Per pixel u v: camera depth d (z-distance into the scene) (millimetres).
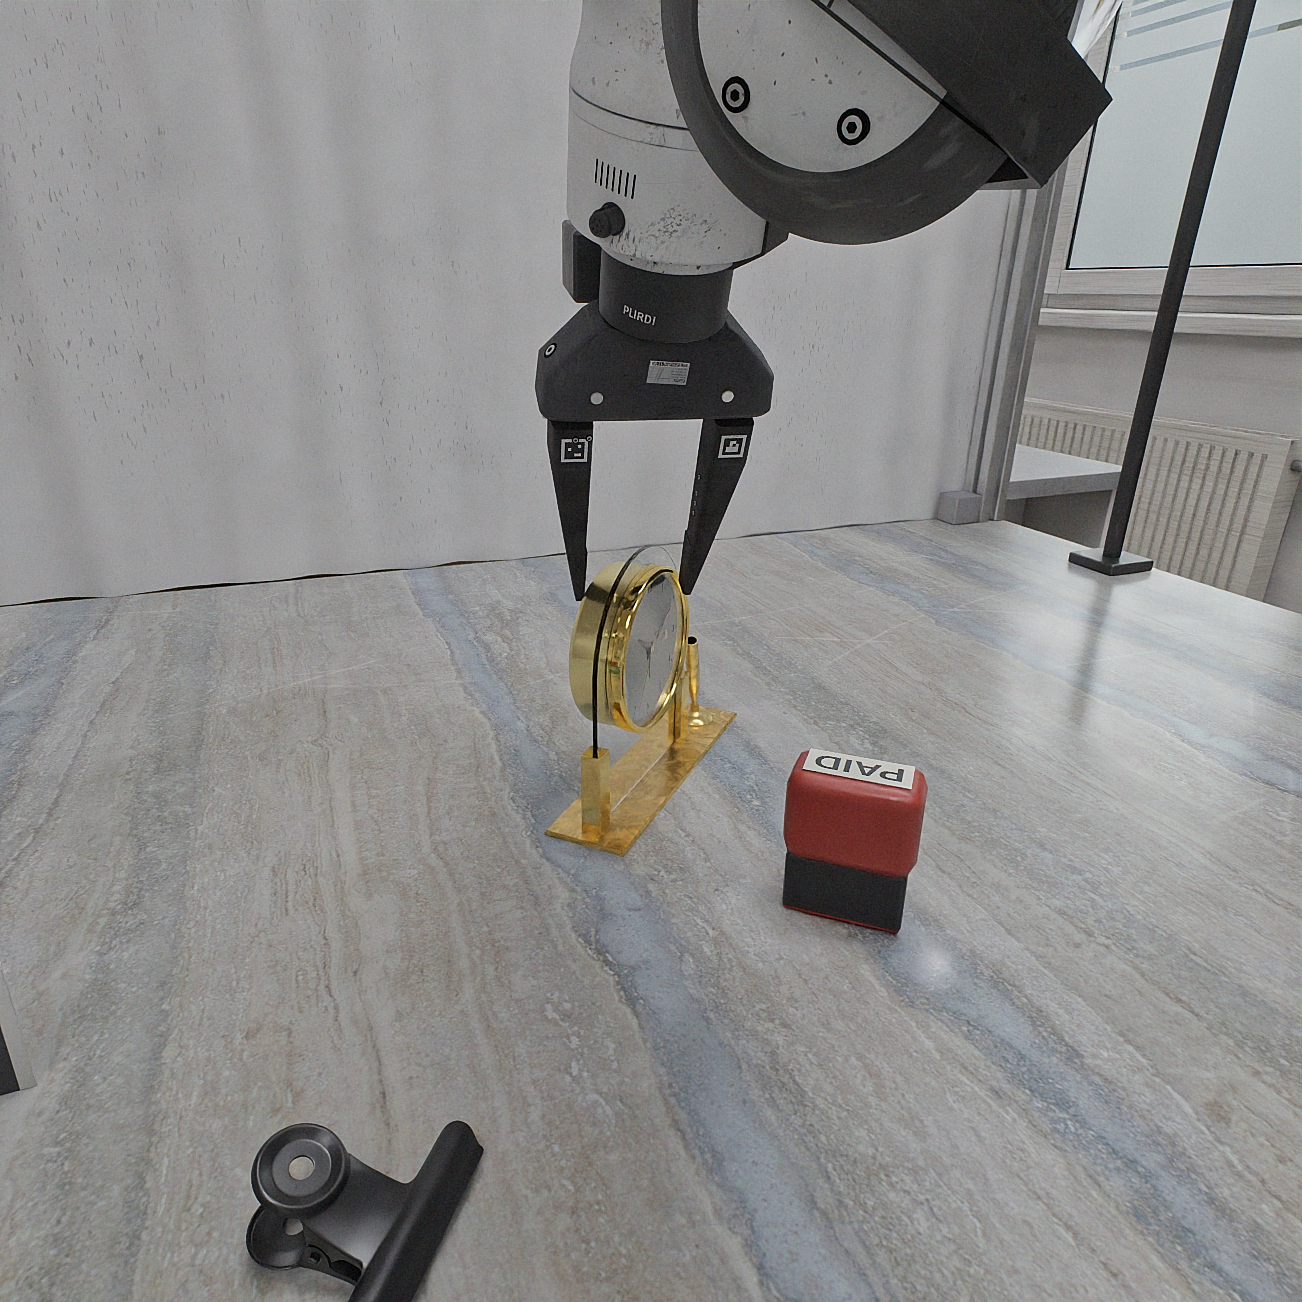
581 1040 377
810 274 1033
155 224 798
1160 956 431
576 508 461
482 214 883
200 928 440
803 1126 341
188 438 866
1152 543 2529
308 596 890
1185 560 2437
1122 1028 389
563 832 511
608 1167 325
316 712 655
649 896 464
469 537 1000
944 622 845
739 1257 297
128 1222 307
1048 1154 333
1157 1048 380
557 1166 325
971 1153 333
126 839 508
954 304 1112
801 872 444
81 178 769
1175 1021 394
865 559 1034
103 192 779
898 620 849
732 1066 366
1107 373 2695
